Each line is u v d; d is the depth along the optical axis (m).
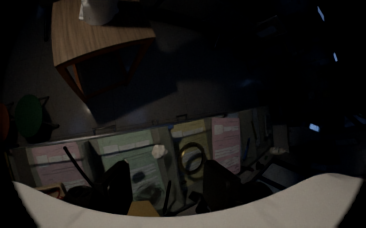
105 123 1.026
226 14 1.109
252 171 0.710
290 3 3.201
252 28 1.363
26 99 0.439
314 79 2.737
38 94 0.654
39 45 0.620
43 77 0.686
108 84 1.072
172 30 1.550
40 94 0.668
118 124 1.093
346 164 0.428
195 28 1.799
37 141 0.612
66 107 0.828
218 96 1.861
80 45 0.343
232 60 2.217
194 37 1.756
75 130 0.859
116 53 1.010
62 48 0.300
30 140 0.562
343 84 1.903
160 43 1.430
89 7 0.289
